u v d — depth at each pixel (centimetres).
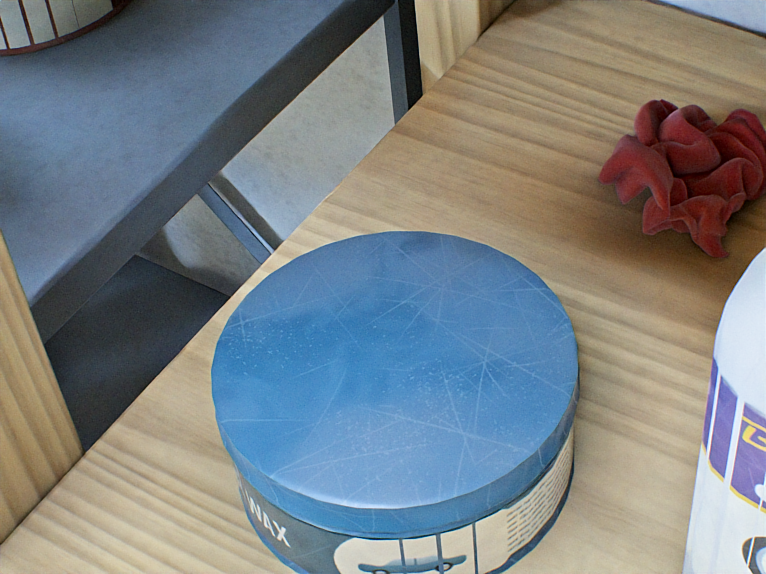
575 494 49.8
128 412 54.2
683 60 66.5
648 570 47.3
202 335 56.7
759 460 37.0
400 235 51.6
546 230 59.2
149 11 73.1
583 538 48.5
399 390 46.5
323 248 51.4
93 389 105.8
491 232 59.4
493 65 67.3
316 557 46.9
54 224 62.1
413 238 51.4
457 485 43.7
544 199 60.5
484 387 46.3
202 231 111.0
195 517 50.5
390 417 45.8
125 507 51.1
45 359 49.3
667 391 52.7
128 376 106.5
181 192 65.5
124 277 113.9
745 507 38.8
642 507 49.2
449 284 49.7
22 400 48.9
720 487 39.4
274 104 69.6
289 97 70.5
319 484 44.1
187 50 70.3
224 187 105.2
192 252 114.0
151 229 64.6
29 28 70.6
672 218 56.5
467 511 44.3
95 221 62.0
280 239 105.6
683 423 51.6
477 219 60.0
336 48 72.6
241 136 68.1
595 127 63.6
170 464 52.3
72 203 63.0
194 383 55.0
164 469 52.1
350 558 46.1
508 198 60.8
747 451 37.2
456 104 65.5
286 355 48.0
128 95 68.2
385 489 43.8
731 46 67.0
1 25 70.3
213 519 50.4
